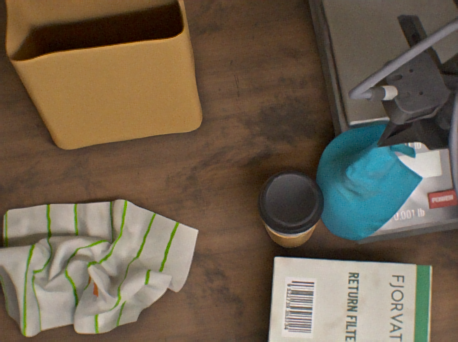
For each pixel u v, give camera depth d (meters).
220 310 1.135
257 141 1.198
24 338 1.135
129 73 1.039
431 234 1.151
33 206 1.185
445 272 1.136
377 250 1.149
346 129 1.110
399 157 1.104
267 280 1.144
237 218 1.169
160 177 1.189
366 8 1.123
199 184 1.184
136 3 1.122
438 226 1.116
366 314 1.025
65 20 1.136
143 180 1.189
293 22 1.246
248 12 1.253
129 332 1.132
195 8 1.259
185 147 1.200
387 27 1.114
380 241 1.152
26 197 1.189
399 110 0.831
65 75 1.026
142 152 1.200
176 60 1.025
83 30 1.163
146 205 1.179
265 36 1.241
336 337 1.019
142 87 1.075
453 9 1.118
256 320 1.130
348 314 1.026
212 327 1.130
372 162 1.006
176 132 1.197
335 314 1.026
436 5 1.120
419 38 0.936
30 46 1.103
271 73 1.225
